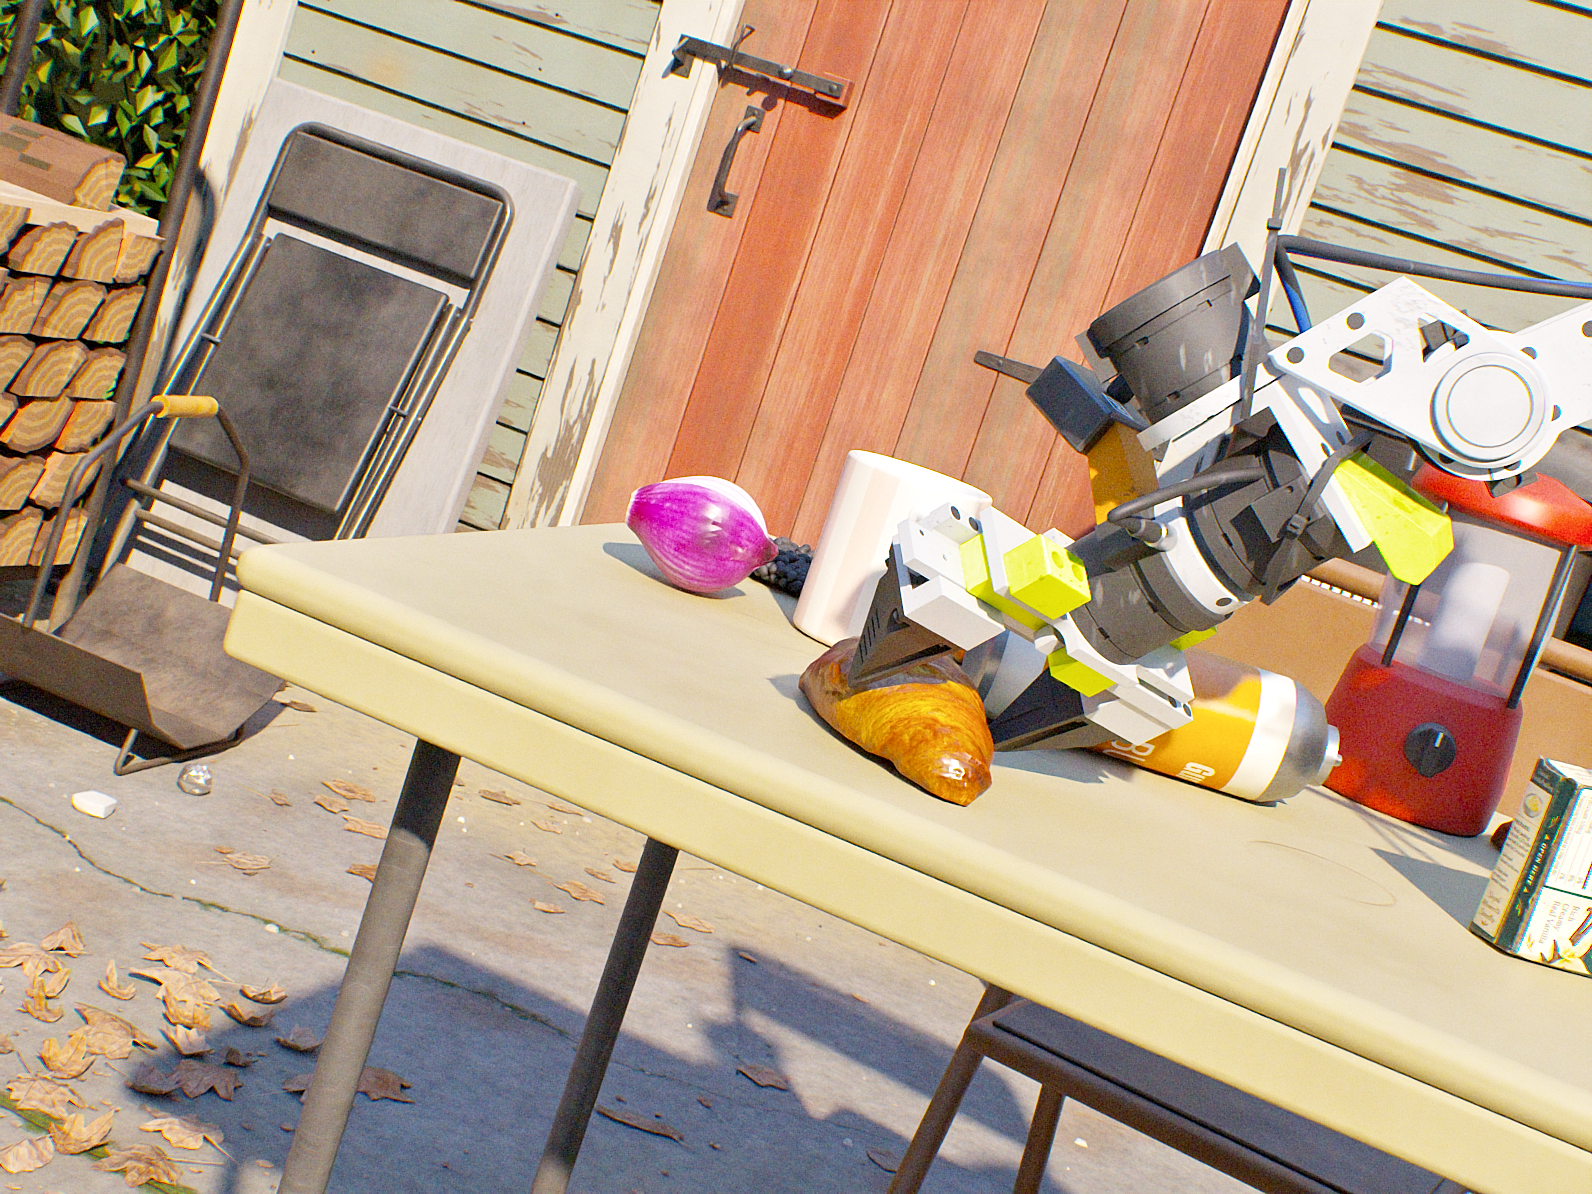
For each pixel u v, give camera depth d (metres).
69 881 2.534
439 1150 2.193
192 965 2.405
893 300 3.525
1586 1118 0.873
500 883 2.991
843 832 0.961
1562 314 0.953
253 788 3.038
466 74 3.755
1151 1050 0.929
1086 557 0.982
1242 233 3.317
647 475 3.680
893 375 3.532
